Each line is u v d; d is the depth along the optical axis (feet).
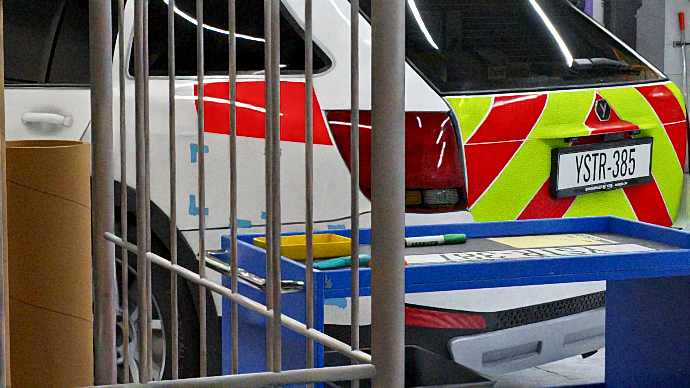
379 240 3.872
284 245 10.335
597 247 10.901
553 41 37.843
